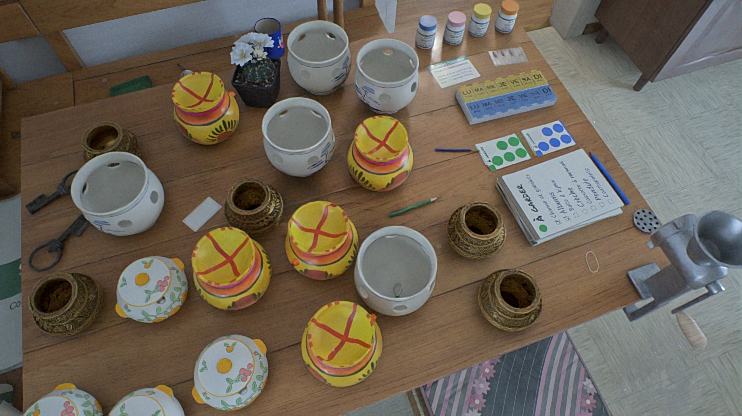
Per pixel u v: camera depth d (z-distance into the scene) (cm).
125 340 80.3
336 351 70.9
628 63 221.8
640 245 92.3
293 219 78.9
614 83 215.3
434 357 80.7
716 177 192.1
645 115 206.7
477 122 105.2
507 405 101.5
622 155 195.7
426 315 84.2
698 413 148.0
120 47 152.1
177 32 154.8
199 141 95.6
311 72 98.6
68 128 101.1
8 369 104.2
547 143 103.1
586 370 106.7
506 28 118.2
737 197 187.8
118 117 103.0
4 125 136.4
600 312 85.5
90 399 71.3
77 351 79.1
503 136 104.0
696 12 170.4
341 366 67.8
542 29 230.9
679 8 176.5
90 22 135.9
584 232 93.3
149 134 101.1
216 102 90.7
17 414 93.0
